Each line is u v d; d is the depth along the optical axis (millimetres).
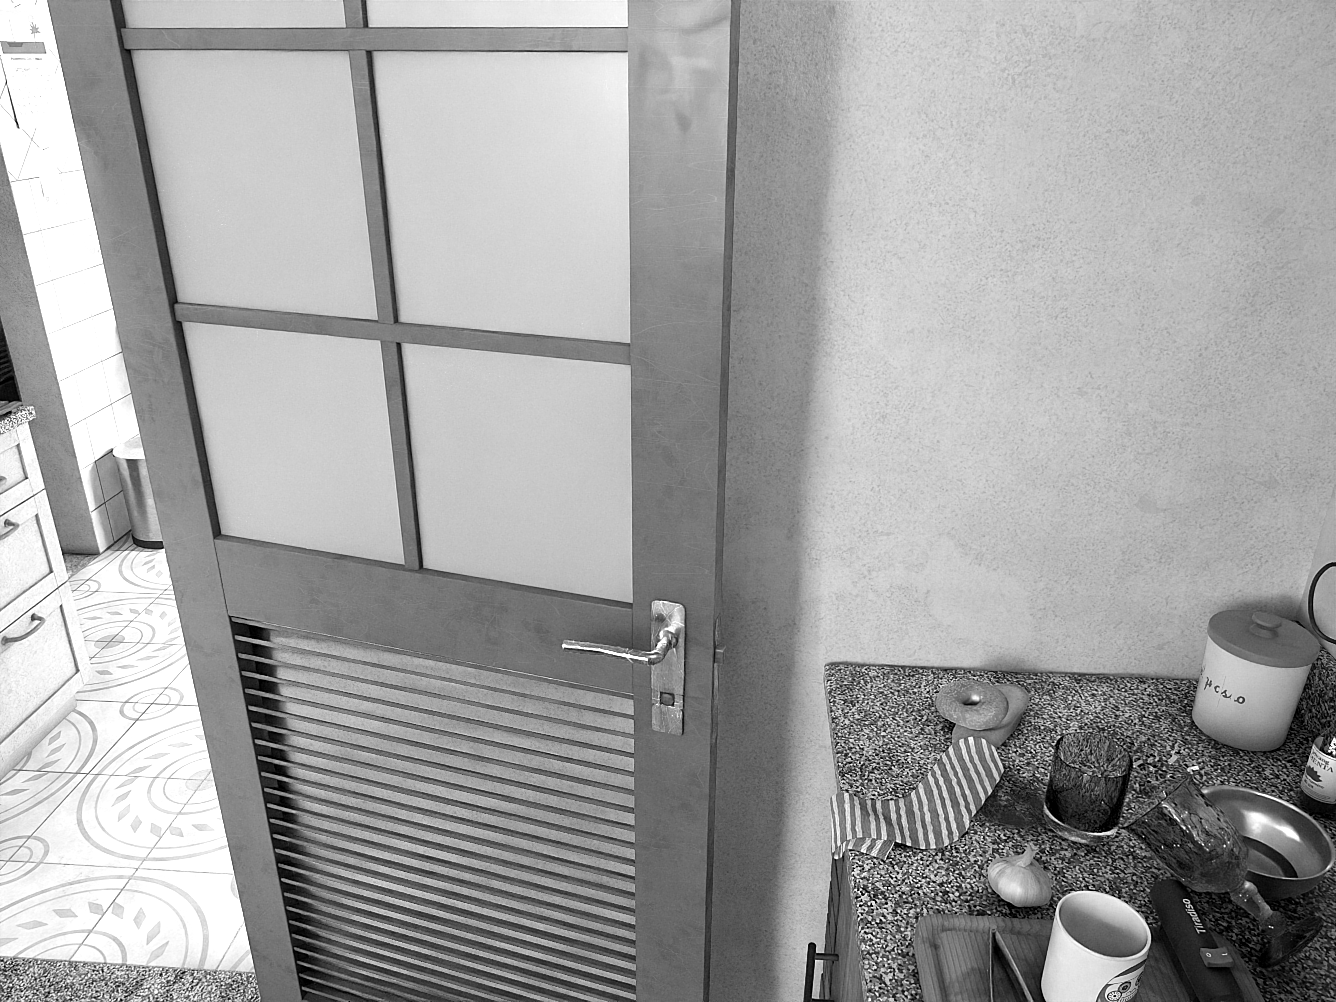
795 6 1127
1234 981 874
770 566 1407
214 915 2148
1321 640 1320
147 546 3724
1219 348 1244
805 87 1159
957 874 1076
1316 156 1150
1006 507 1347
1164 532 1345
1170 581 1373
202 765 2599
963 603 1408
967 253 1220
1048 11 1111
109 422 3711
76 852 2314
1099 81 1136
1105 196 1183
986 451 1318
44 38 3295
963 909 1032
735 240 1233
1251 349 1242
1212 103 1136
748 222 1224
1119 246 1204
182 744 2678
